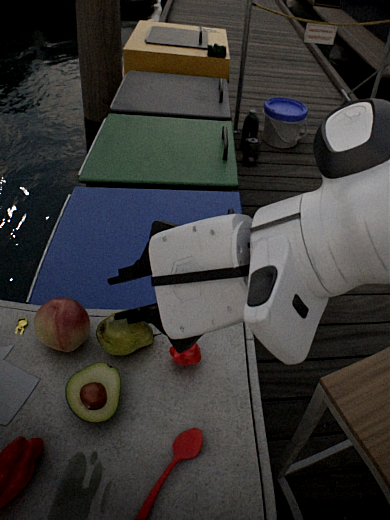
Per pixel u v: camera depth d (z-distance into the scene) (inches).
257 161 102.44
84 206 40.30
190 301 14.17
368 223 11.23
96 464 17.05
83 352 22.54
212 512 16.17
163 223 16.22
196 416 20.43
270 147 109.54
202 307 13.95
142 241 37.32
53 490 16.32
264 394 52.54
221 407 21.12
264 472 18.20
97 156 48.09
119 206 41.02
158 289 14.84
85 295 31.41
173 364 22.97
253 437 19.78
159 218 40.28
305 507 39.71
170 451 18.32
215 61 78.44
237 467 18.07
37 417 18.33
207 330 13.89
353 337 62.16
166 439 18.90
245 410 21.15
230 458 18.50
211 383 22.30
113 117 56.84
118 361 22.52
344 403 25.90
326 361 58.05
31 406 18.73
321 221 12.06
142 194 43.14
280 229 12.51
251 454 18.85
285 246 12.01
